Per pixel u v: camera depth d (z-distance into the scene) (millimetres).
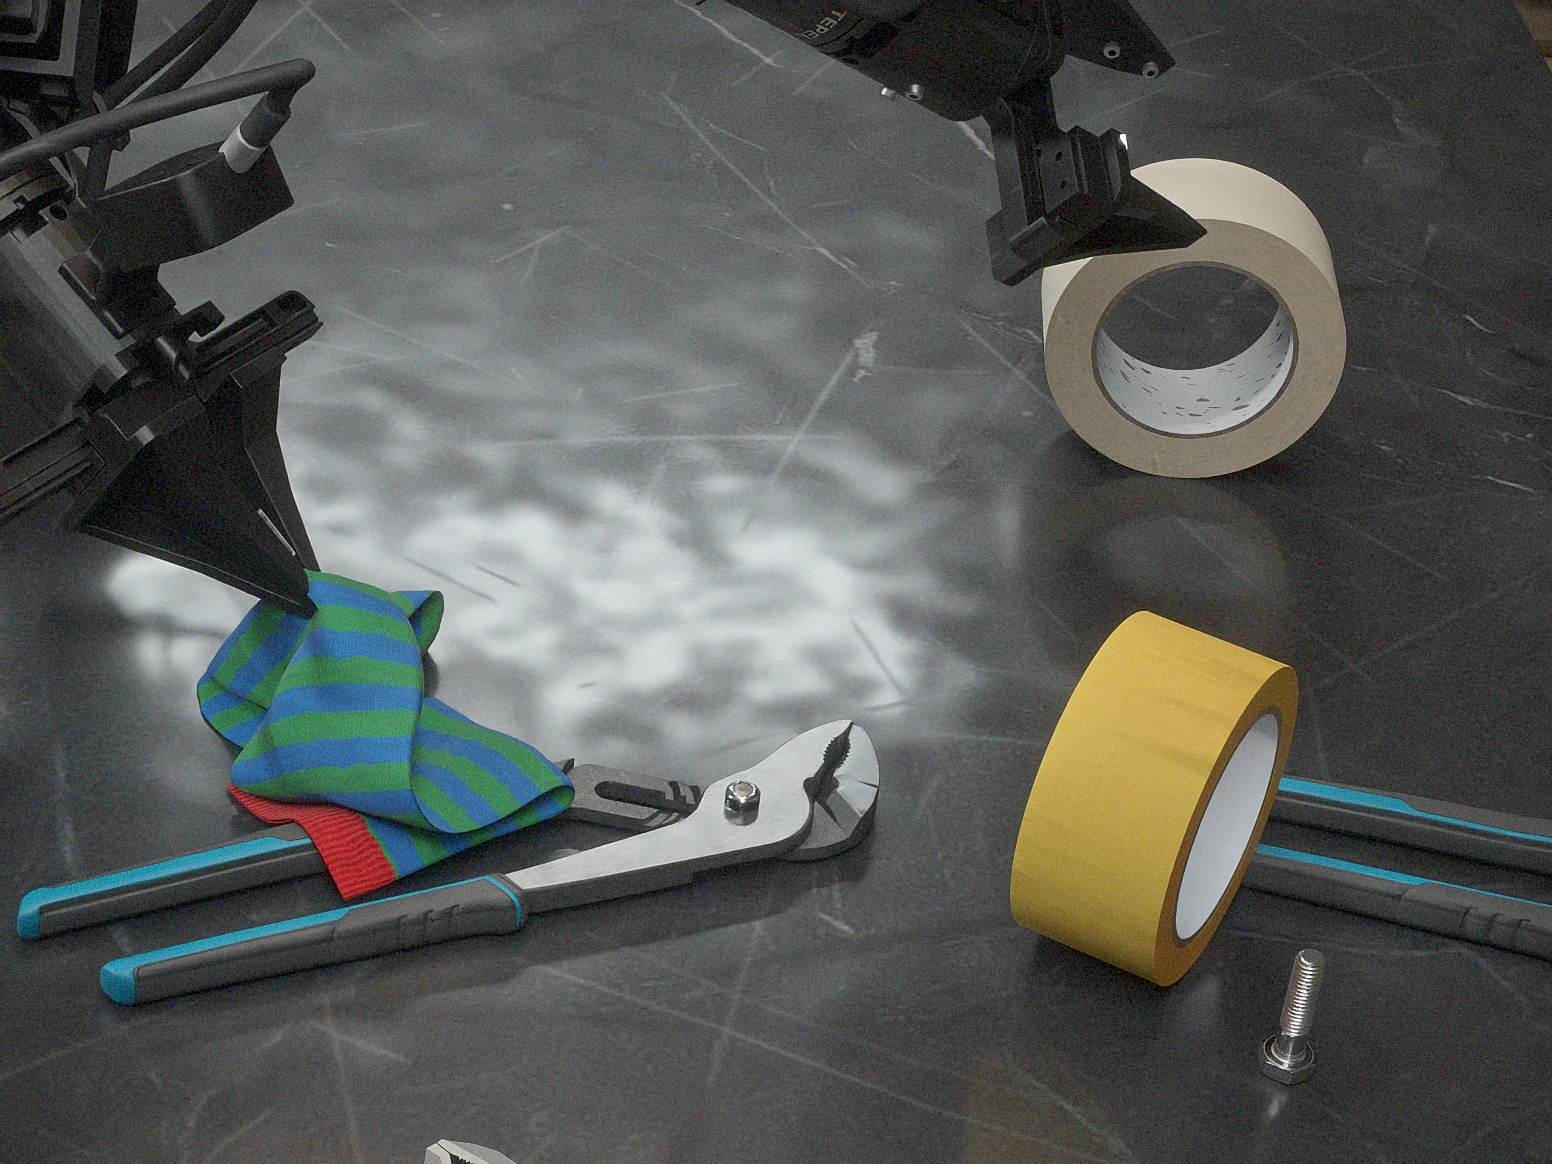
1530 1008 1100
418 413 1332
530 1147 1002
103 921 1062
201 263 1411
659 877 1096
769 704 1196
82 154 1479
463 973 1062
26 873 1081
